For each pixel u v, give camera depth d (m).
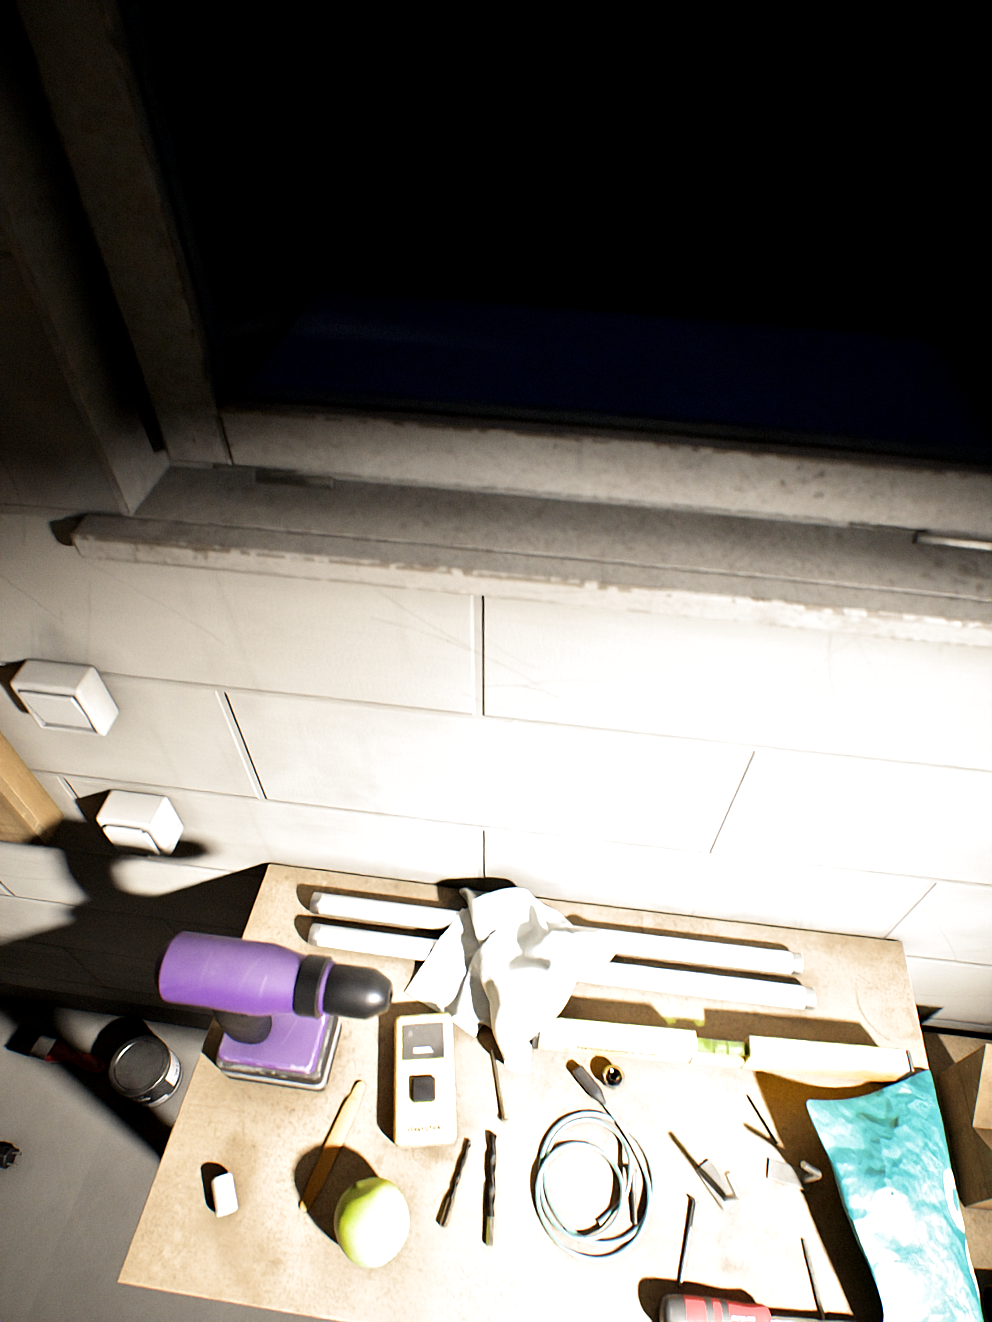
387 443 0.559
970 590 0.556
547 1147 0.794
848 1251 0.740
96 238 0.474
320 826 0.925
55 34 0.397
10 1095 1.574
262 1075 0.801
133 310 0.506
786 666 0.628
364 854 0.964
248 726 0.789
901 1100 0.813
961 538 0.549
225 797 0.903
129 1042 1.552
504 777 0.798
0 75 0.419
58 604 0.686
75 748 0.865
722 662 0.634
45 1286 1.368
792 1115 0.820
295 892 0.982
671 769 0.752
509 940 0.918
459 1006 0.882
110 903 1.197
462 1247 0.739
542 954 0.882
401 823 0.895
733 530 0.597
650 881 0.923
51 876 1.148
